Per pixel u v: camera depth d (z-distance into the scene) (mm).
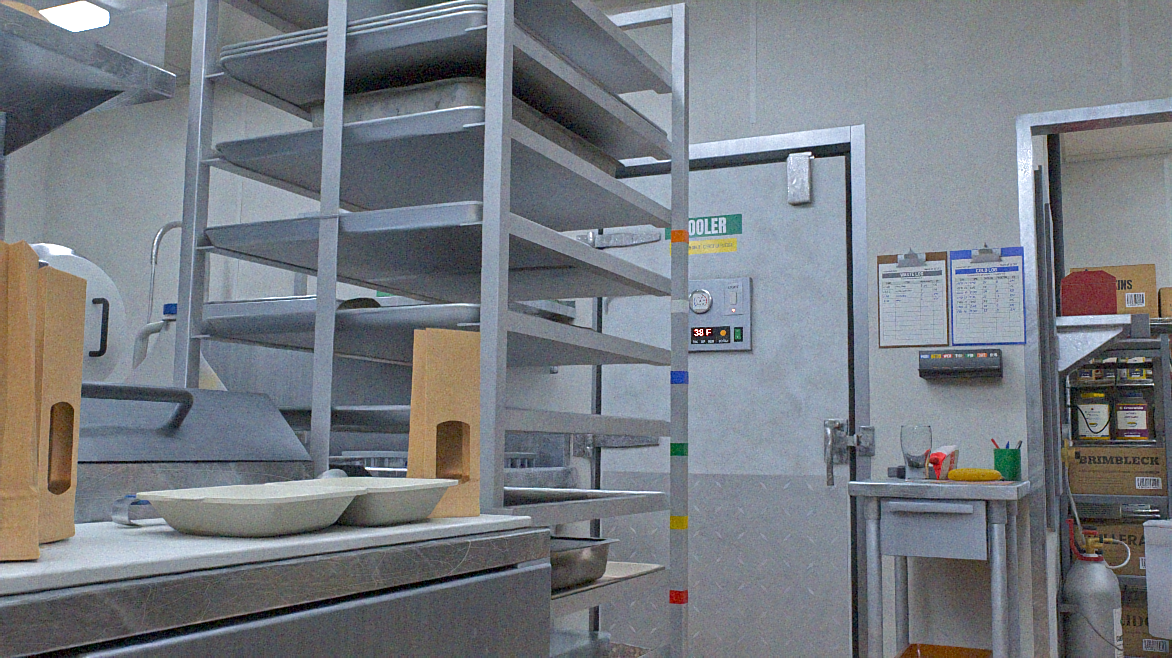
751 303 3816
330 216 1399
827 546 3612
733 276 3859
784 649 3636
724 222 3895
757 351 3791
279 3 1580
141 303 5101
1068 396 5746
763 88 3888
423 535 989
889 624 3502
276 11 1610
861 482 3004
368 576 881
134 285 5134
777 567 3676
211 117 1537
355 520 995
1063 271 5184
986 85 3556
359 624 862
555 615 1436
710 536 3789
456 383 1163
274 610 809
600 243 4087
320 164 1529
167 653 683
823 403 3672
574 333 1521
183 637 698
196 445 1172
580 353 1697
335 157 1407
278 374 3801
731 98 3936
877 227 3659
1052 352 3679
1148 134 5744
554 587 1644
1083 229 6242
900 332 3582
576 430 1516
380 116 1531
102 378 2025
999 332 3449
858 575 3561
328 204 1404
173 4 4195
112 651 648
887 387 3587
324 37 1450
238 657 740
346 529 965
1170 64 3328
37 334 788
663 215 1862
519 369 4191
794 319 3747
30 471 675
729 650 3716
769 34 3900
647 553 3882
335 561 844
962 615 3411
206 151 1525
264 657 763
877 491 2981
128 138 5260
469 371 1175
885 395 3587
